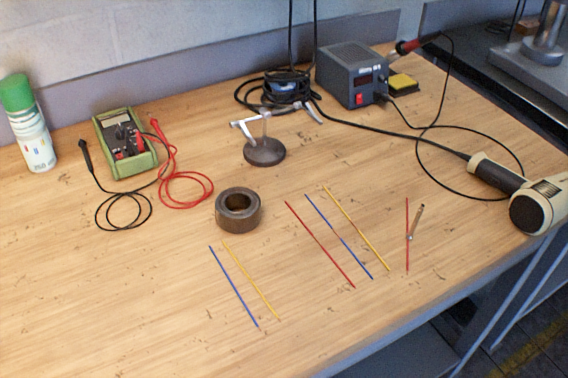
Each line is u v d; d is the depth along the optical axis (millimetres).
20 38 776
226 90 1030
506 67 1134
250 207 708
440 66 1317
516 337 1537
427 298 632
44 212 740
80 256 674
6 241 689
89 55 871
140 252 684
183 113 960
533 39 1160
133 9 858
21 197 765
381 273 665
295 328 596
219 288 641
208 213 748
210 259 679
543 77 1057
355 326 599
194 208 756
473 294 1504
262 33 1031
